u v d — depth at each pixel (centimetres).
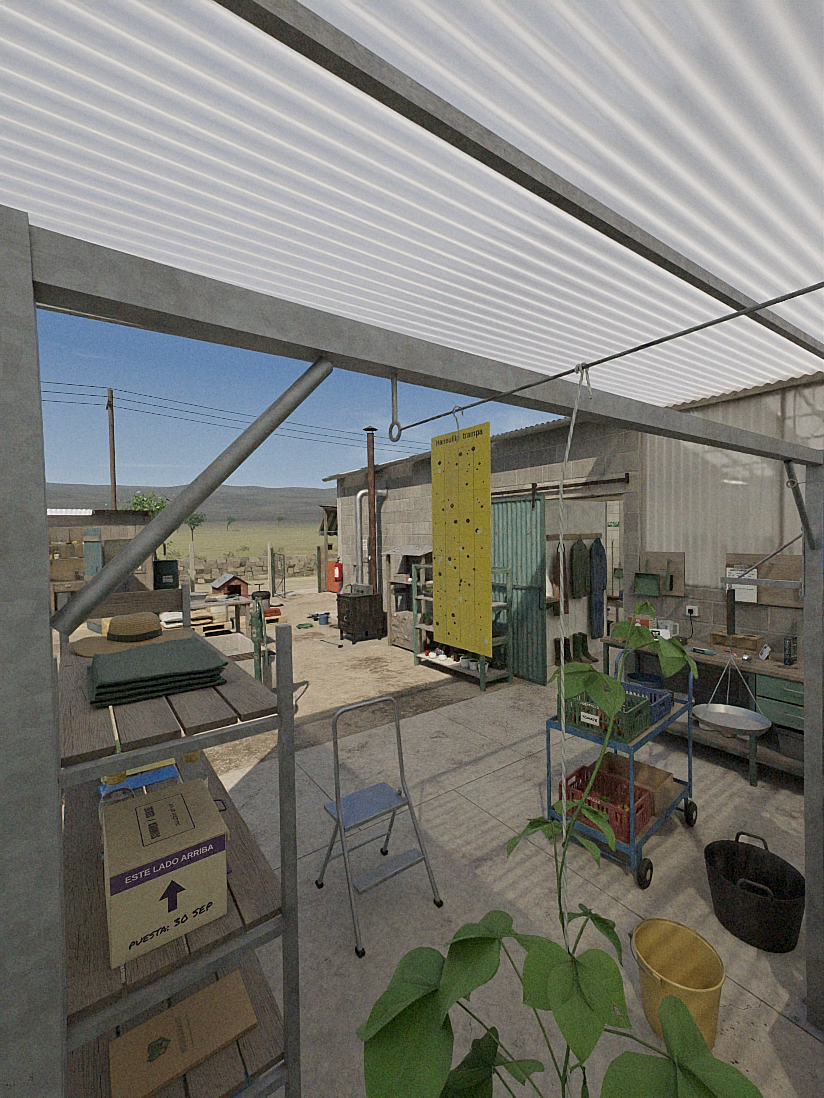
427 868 235.3
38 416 39.5
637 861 241.2
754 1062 164.4
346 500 945.6
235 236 161.8
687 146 130.5
